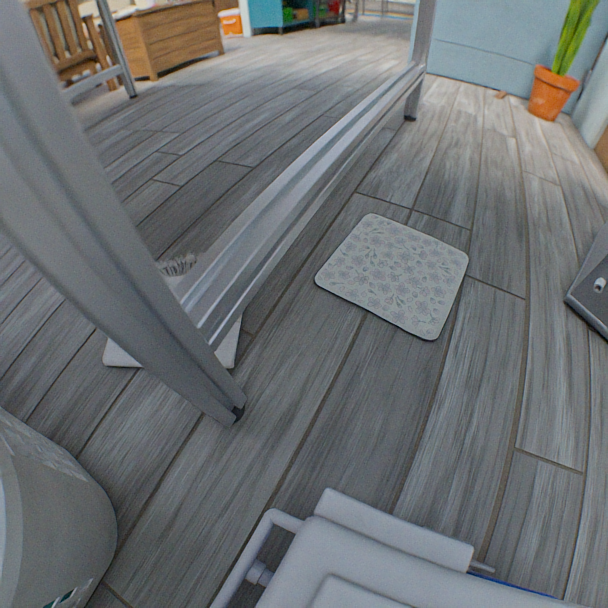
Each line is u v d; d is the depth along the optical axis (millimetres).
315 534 179
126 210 711
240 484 357
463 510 321
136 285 160
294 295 528
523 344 455
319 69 1453
